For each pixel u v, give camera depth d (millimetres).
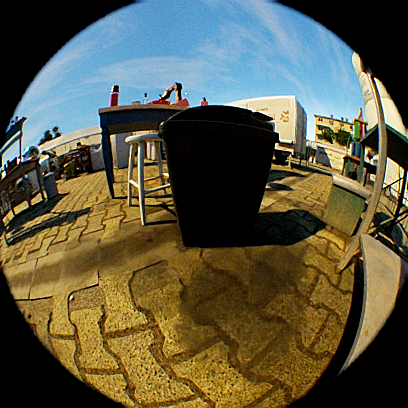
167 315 261
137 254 462
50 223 527
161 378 91
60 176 3260
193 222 470
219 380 98
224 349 179
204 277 387
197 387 80
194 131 312
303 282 323
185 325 238
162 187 688
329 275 311
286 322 215
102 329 167
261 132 356
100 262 388
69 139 4530
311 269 363
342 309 164
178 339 202
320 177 2363
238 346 182
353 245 253
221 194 462
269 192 1143
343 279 266
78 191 1215
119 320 212
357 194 412
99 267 365
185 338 205
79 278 286
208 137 343
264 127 372
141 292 319
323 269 346
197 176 408
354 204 440
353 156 630
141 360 126
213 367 134
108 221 650
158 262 430
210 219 502
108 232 559
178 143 330
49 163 2203
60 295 178
